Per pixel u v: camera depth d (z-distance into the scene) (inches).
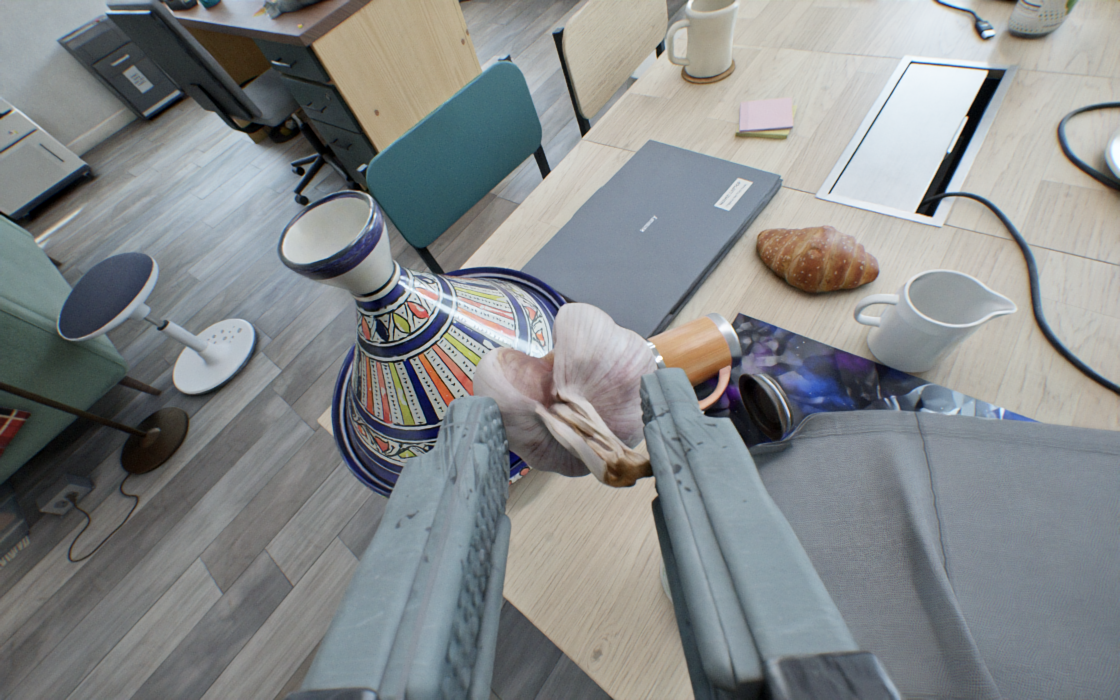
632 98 31.66
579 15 35.05
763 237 21.40
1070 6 24.01
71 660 50.38
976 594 13.56
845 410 17.30
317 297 73.63
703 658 2.03
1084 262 18.19
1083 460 14.70
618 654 14.94
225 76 65.50
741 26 33.27
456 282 16.44
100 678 48.54
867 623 13.82
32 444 59.13
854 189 22.91
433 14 66.45
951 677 12.51
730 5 27.02
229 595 50.08
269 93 76.36
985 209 20.51
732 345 17.38
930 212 23.43
